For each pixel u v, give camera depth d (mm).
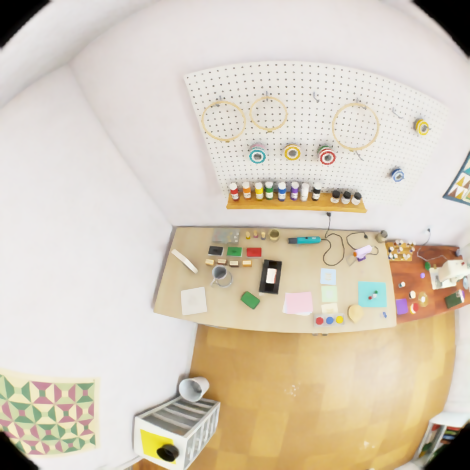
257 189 761
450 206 582
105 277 722
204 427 931
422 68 158
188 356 1543
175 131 650
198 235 1227
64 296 493
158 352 1092
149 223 1058
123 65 374
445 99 183
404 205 740
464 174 357
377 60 246
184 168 830
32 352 286
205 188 939
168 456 492
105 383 589
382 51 206
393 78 270
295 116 503
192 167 820
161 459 489
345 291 861
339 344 1400
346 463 568
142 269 999
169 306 1010
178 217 1218
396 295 884
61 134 415
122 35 262
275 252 1063
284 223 1111
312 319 833
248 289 983
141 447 536
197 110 532
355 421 899
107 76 400
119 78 419
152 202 1075
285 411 1171
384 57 222
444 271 696
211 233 1215
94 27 150
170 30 284
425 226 817
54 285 453
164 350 1169
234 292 989
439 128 287
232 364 1517
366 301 800
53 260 458
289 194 812
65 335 460
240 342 1618
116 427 522
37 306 364
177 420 874
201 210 1115
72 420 298
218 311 950
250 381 1400
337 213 940
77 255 572
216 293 1004
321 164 652
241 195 861
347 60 296
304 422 1060
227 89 455
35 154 330
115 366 690
